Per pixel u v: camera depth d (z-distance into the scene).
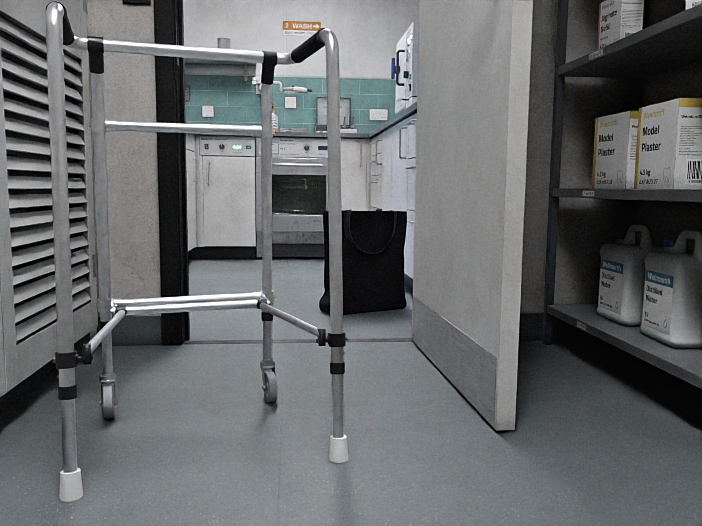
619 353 2.106
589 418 1.506
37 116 1.550
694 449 1.332
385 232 2.756
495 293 1.401
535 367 1.931
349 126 4.932
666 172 1.591
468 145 1.584
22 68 1.483
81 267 1.898
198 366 1.905
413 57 3.119
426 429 1.427
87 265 1.947
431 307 1.952
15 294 1.440
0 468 1.210
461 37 1.637
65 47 1.738
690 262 1.575
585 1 2.150
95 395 1.634
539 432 1.416
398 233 2.790
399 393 1.674
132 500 1.093
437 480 1.179
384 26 5.086
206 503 1.085
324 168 4.584
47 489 1.129
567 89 2.180
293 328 2.426
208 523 1.021
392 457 1.278
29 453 1.279
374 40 5.092
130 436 1.370
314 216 4.618
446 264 1.785
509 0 1.312
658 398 1.656
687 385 1.768
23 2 1.464
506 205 1.344
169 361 1.955
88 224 1.935
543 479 1.188
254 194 4.561
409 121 2.902
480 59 1.492
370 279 2.739
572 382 1.785
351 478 1.184
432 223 1.935
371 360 1.990
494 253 1.406
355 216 2.668
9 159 1.414
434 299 1.916
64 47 1.730
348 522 1.028
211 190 4.530
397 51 3.289
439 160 1.853
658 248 1.842
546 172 2.208
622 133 1.829
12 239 1.422
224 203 4.549
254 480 1.172
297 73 5.068
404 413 1.527
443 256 1.815
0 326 1.348
